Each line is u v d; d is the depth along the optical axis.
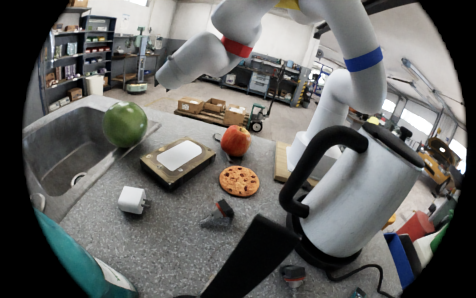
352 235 0.158
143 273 0.127
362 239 0.154
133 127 0.282
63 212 0.124
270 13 4.293
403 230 0.806
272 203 0.304
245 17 0.228
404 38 2.016
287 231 0.053
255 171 0.384
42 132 0.237
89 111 0.438
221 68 0.310
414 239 0.628
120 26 2.570
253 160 0.423
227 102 3.898
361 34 0.153
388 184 0.129
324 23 3.392
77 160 0.386
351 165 0.175
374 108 0.220
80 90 1.972
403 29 1.727
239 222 0.249
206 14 4.487
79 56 1.770
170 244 0.180
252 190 0.310
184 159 0.317
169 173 0.271
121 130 0.263
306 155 0.178
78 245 0.051
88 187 0.192
